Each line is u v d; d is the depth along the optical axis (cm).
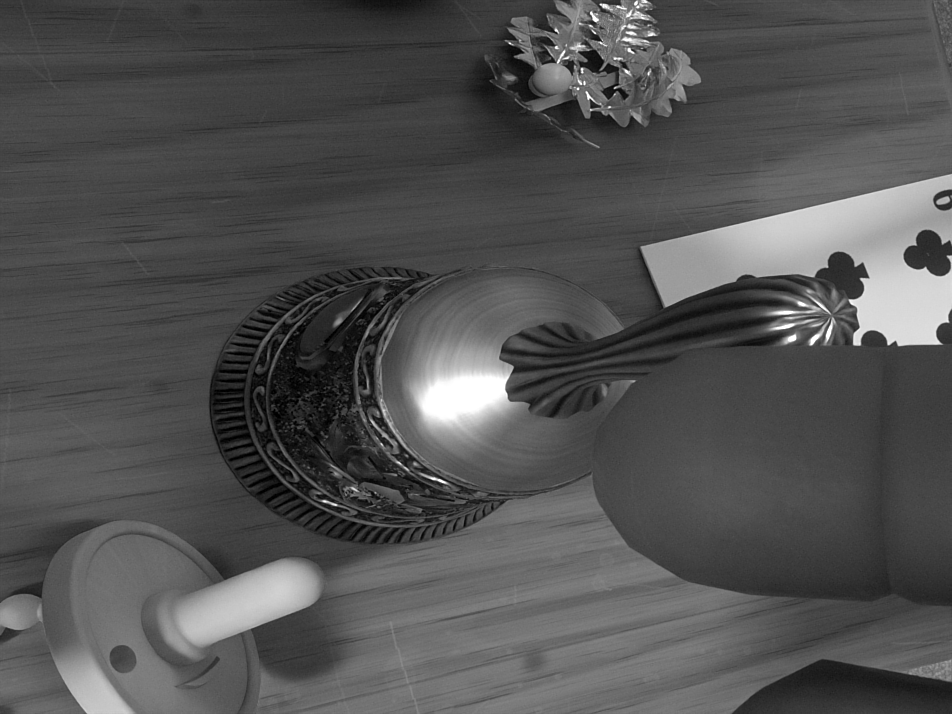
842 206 33.0
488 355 21.2
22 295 25.7
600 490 6.4
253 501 26.7
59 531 25.3
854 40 34.2
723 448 5.9
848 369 6.0
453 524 27.7
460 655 27.8
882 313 32.9
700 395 6.1
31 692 24.8
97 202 26.5
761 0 33.3
